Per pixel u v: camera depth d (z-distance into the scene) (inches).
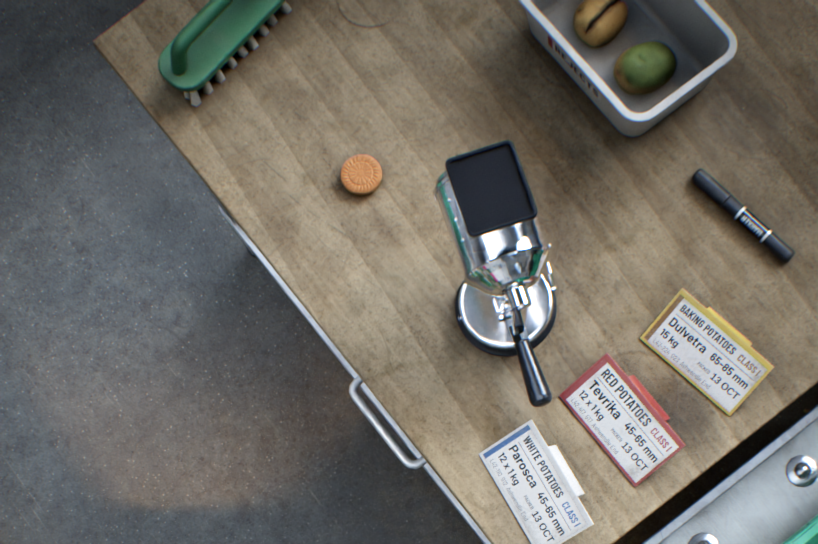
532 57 55.11
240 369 87.55
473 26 55.46
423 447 54.19
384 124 55.46
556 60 54.70
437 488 85.71
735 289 53.52
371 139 55.46
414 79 55.50
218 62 54.61
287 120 55.88
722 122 54.13
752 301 53.42
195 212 88.74
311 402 86.93
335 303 55.02
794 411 83.96
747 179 53.84
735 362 52.41
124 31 56.94
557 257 54.31
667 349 53.32
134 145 89.56
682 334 52.93
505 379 54.11
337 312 54.98
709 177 53.38
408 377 54.48
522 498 53.28
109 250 89.09
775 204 53.65
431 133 55.24
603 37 53.39
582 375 53.18
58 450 88.28
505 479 53.50
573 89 54.83
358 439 86.44
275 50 56.19
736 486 60.15
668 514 84.20
